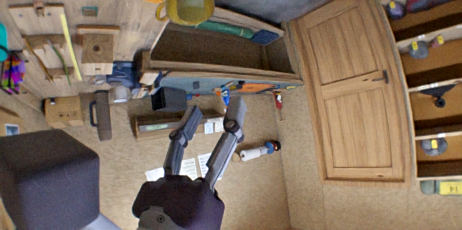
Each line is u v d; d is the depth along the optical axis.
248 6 1.757
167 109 1.357
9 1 0.175
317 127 2.059
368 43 1.563
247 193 2.060
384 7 1.151
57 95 0.778
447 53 0.968
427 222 1.144
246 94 2.255
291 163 2.391
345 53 1.768
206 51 1.959
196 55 1.871
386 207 1.478
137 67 0.759
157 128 1.351
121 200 1.238
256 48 2.499
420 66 1.169
